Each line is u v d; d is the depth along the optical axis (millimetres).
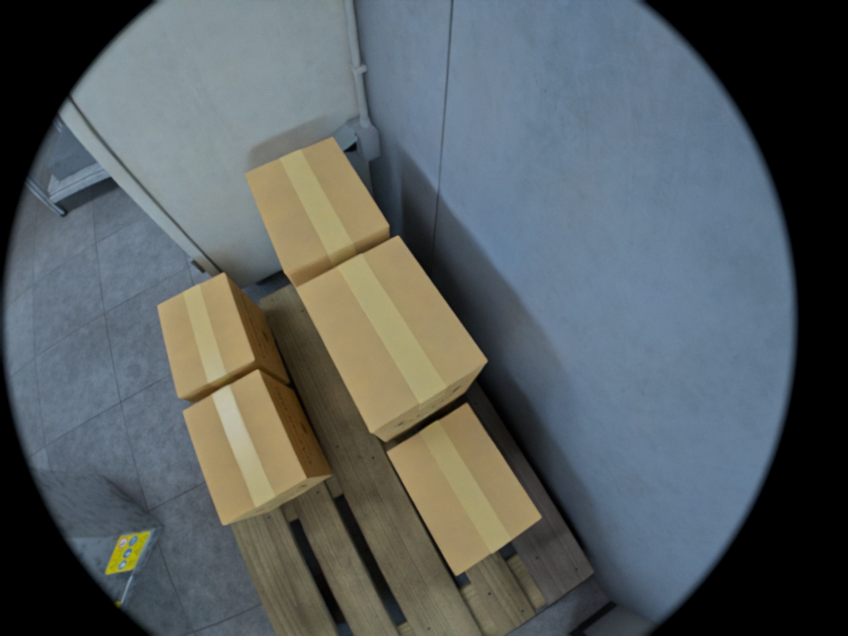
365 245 618
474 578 799
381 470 906
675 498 430
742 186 206
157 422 1115
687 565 448
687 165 241
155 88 573
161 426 1110
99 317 1279
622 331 401
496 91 399
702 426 339
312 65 698
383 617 773
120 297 1309
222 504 664
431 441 697
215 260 1024
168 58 543
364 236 596
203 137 707
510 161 444
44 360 1218
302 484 739
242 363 776
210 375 768
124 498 999
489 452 685
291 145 841
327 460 941
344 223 608
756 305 234
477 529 632
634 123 265
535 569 798
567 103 317
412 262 573
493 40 357
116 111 563
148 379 1174
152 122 621
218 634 868
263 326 1012
